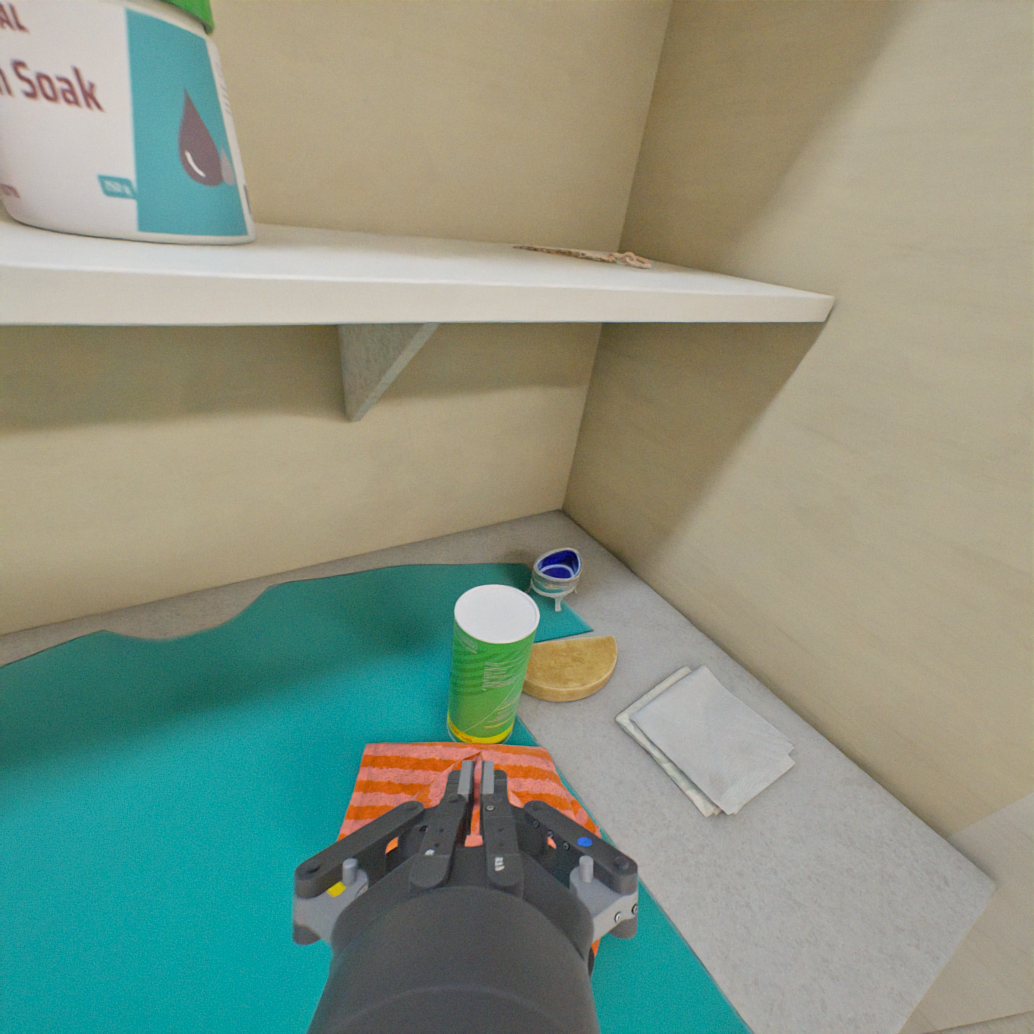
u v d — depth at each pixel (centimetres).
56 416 42.8
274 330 47.2
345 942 14.4
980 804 41.4
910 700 44.0
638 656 58.2
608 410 69.4
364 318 23.0
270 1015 30.1
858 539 44.5
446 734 46.9
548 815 20.7
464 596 39.0
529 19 42.7
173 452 49.2
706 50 45.7
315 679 50.5
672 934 35.4
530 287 26.3
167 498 51.6
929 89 33.7
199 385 46.8
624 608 65.2
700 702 52.3
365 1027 9.9
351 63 38.8
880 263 38.1
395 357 36.4
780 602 53.0
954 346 35.5
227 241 26.3
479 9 40.7
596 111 49.7
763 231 45.0
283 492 57.9
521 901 13.3
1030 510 34.2
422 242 42.1
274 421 52.4
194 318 19.8
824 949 35.9
